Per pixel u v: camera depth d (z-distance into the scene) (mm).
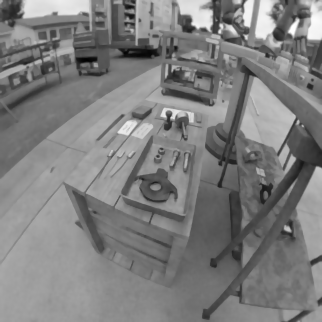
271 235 283
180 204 415
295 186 233
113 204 402
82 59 3374
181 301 597
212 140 1469
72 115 1830
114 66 4160
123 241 592
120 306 563
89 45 2826
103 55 3137
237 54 978
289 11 634
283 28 765
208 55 8818
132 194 428
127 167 506
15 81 2026
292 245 501
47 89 2730
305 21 415
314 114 181
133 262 700
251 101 2745
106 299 575
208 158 1346
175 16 6882
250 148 854
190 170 507
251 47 1006
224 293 430
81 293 572
